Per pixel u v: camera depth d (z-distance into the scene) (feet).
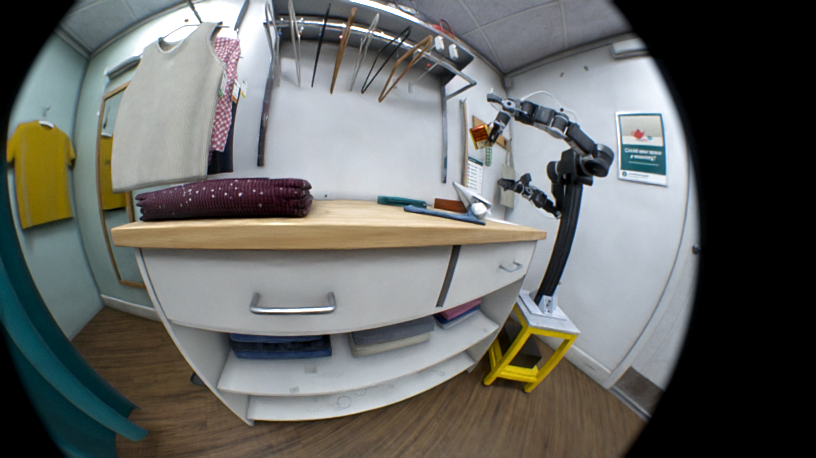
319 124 2.117
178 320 0.625
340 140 2.249
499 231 0.799
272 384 1.078
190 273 0.586
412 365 1.350
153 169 0.849
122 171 0.711
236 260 0.626
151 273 0.525
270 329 0.755
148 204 0.447
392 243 0.635
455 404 1.452
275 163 2.154
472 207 1.281
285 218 0.620
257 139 1.988
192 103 0.837
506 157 2.770
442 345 1.555
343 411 1.417
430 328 1.567
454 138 2.587
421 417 1.392
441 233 0.678
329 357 1.484
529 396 1.007
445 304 0.993
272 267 0.669
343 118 2.155
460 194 1.878
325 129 2.157
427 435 1.110
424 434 1.134
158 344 1.719
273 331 0.764
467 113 2.481
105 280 1.588
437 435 1.073
